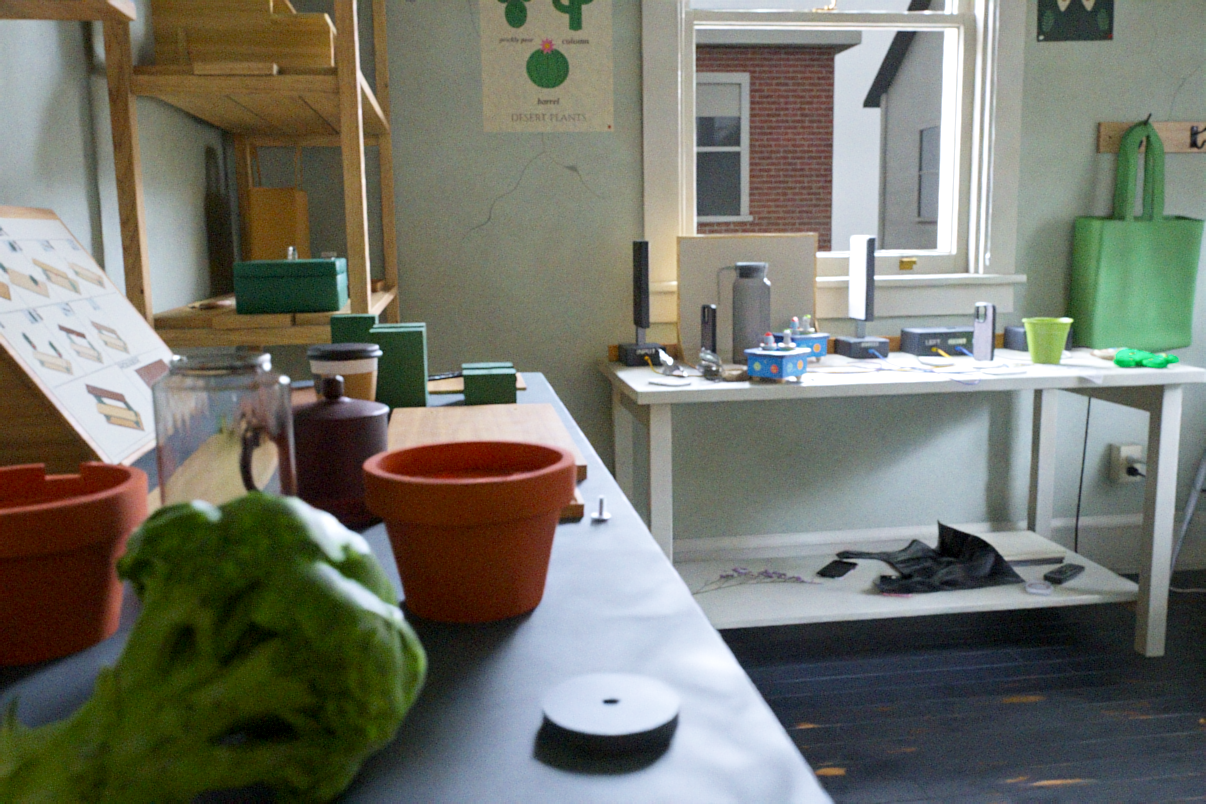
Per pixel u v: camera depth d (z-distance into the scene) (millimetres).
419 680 436
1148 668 2666
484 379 1426
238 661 407
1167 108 3198
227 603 418
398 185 2927
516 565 648
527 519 642
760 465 3194
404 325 1482
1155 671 2647
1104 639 2856
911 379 2515
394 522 647
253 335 1847
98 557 610
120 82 1746
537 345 3047
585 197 3002
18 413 1046
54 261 1288
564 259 3020
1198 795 2071
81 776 374
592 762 476
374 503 644
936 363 2723
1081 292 3156
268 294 1891
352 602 393
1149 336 3194
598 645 611
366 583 426
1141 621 2748
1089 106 3164
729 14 3023
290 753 416
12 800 368
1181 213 3256
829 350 3043
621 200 3017
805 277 2994
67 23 1662
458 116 2921
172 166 2270
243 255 2826
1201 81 3200
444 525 619
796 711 2463
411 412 1335
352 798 449
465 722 517
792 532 3241
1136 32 3149
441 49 2889
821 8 3094
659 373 2682
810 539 3234
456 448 736
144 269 1804
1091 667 2677
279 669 398
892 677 2638
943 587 2811
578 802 443
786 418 3183
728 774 463
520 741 497
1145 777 2141
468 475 731
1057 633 2903
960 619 3019
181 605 404
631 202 3022
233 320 1833
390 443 1138
